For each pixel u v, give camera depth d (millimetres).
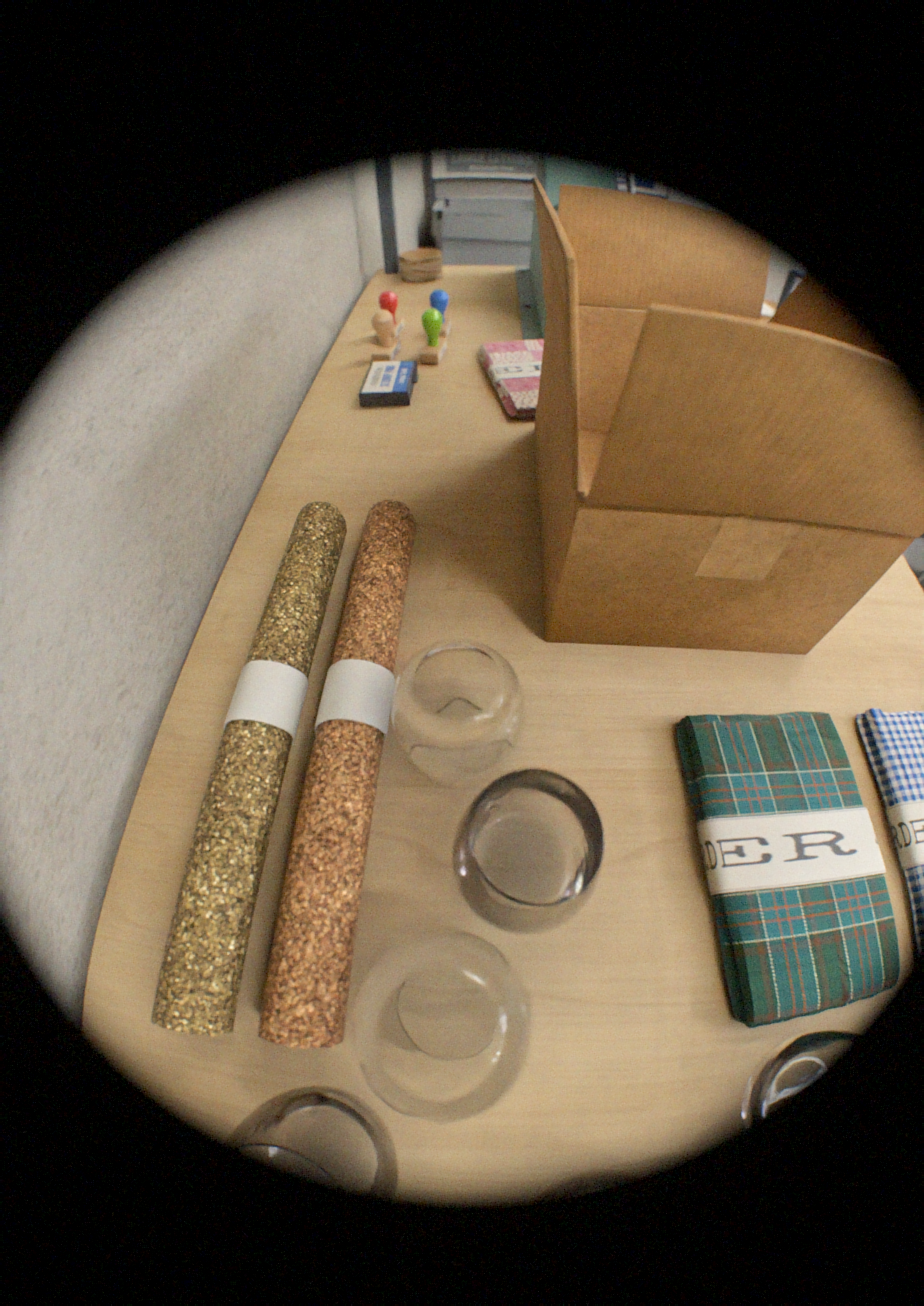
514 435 535
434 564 424
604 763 323
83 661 284
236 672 363
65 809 267
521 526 450
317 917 230
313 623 349
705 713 343
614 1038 237
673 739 333
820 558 279
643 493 243
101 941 257
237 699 297
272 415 545
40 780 247
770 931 248
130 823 298
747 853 271
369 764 284
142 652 345
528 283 823
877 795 307
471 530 448
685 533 272
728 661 368
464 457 511
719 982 250
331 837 252
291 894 238
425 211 1619
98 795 298
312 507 396
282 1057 231
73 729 276
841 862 265
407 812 306
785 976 235
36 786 244
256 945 262
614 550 288
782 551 277
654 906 274
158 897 274
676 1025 239
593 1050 234
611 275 400
